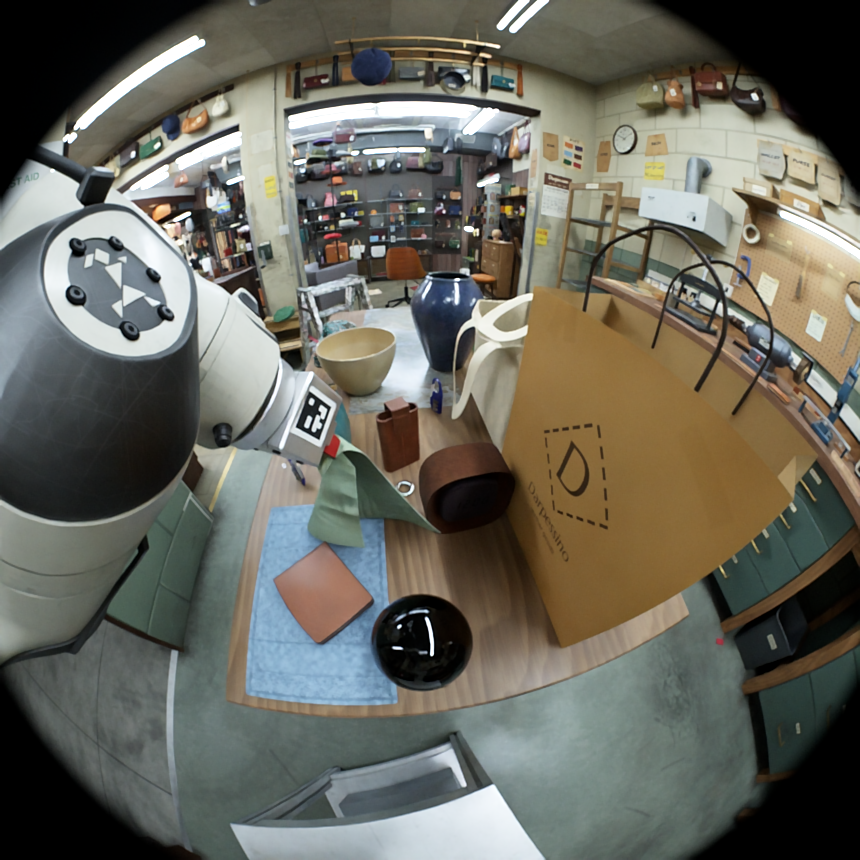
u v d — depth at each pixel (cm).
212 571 100.1
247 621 28.2
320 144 229.0
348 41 47.2
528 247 226.6
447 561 36.3
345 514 31.4
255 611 29.1
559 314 22.0
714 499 10.3
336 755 54.0
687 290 118.2
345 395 65.1
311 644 27.0
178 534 91.3
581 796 36.5
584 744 52.9
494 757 54.8
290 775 44.5
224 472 144.5
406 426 42.8
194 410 6.1
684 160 76.7
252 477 142.8
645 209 111.8
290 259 200.9
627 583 17.2
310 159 236.5
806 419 44.7
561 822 29.4
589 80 88.1
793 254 39.9
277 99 94.6
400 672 18.8
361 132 272.1
